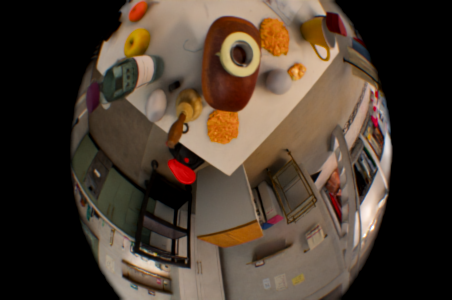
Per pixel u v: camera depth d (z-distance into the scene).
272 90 0.232
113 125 0.722
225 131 0.314
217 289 1.246
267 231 1.691
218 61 0.125
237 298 1.156
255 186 1.869
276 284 0.972
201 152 0.356
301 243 1.127
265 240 1.621
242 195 0.954
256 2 0.119
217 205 0.980
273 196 1.727
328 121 1.320
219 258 1.844
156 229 0.970
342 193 1.207
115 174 0.958
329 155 1.974
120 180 1.026
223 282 1.585
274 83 0.214
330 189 2.887
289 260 1.107
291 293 0.679
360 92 0.865
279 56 0.212
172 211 1.729
